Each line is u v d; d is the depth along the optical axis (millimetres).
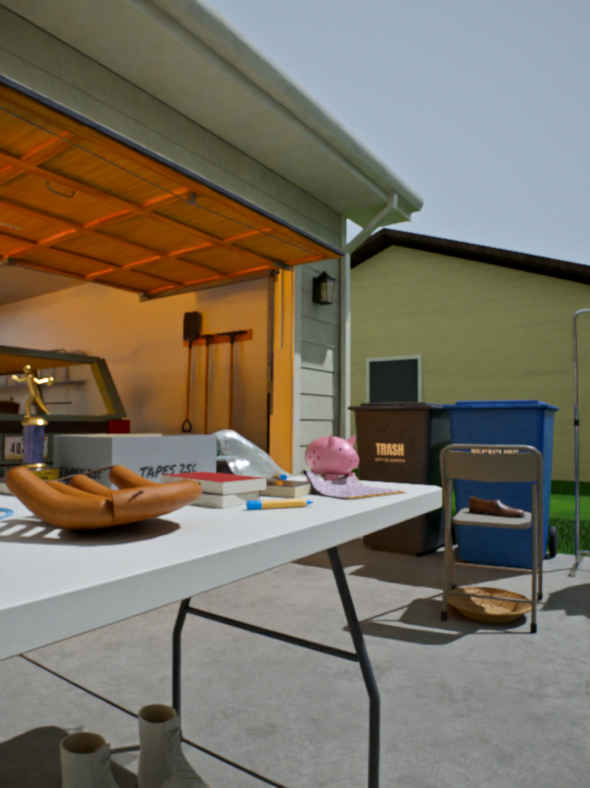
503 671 1858
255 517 824
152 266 4089
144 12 2294
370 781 1082
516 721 1528
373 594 2749
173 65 2675
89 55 2582
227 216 3085
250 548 658
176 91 2899
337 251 3692
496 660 1950
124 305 6130
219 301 5271
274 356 4090
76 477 829
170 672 1847
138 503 633
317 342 4296
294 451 3960
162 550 602
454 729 1494
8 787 1204
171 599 550
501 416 3210
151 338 5826
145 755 1122
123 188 2703
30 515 805
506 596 2566
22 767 1284
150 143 2924
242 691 1722
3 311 7803
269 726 1515
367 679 1101
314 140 3449
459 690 1726
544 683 1759
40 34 2380
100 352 6347
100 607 480
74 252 3733
